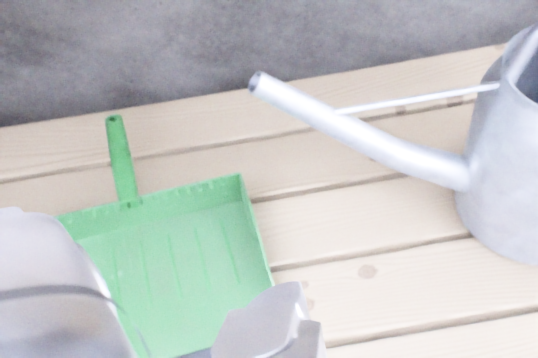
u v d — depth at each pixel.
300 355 0.120
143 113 0.917
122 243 0.782
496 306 0.706
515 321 0.695
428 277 0.732
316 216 0.791
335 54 1.131
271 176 0.834
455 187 0.732
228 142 0.880
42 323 0.081
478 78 0.914
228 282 0.740
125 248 0.778
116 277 0.753
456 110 0.881
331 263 0.751
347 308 0.715
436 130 0.862
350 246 0.763
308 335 0.128
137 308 0.728
